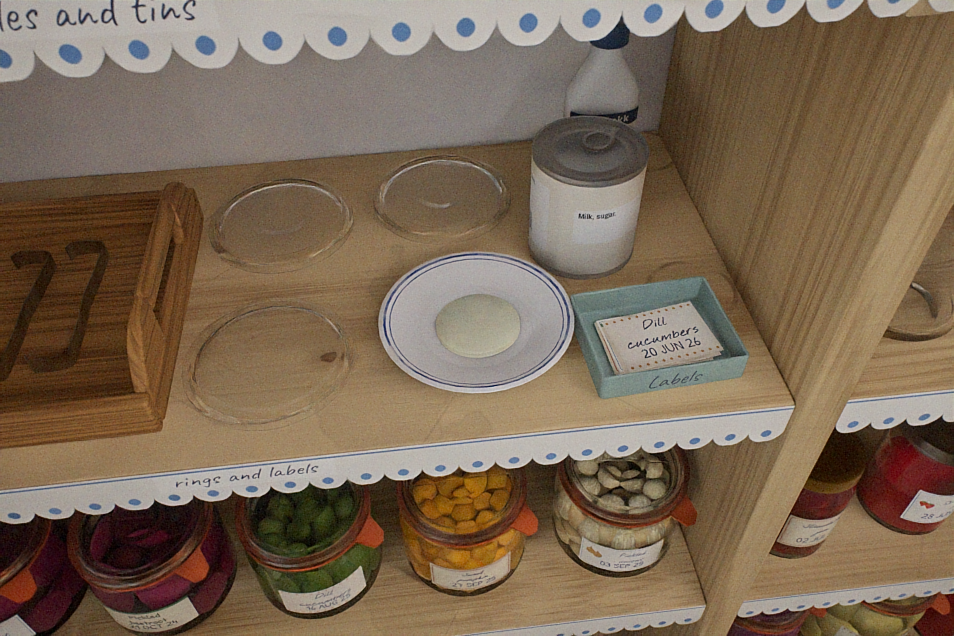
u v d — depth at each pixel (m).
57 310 0.516
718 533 0.612
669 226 0.574
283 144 0.637
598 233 0.507
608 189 0.483
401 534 0.702
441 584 0.645
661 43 0.613
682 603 0.654
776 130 0.454
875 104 0.358
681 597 0.657
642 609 0.651
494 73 0.615
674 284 0.507
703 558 0.653
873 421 0.480
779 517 0.549
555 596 0.660
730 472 0.575
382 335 0.481
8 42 0.258
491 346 0.484
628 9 0.273
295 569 0.585
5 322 0.509
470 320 0.500
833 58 0.388
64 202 0.560
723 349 0.481
